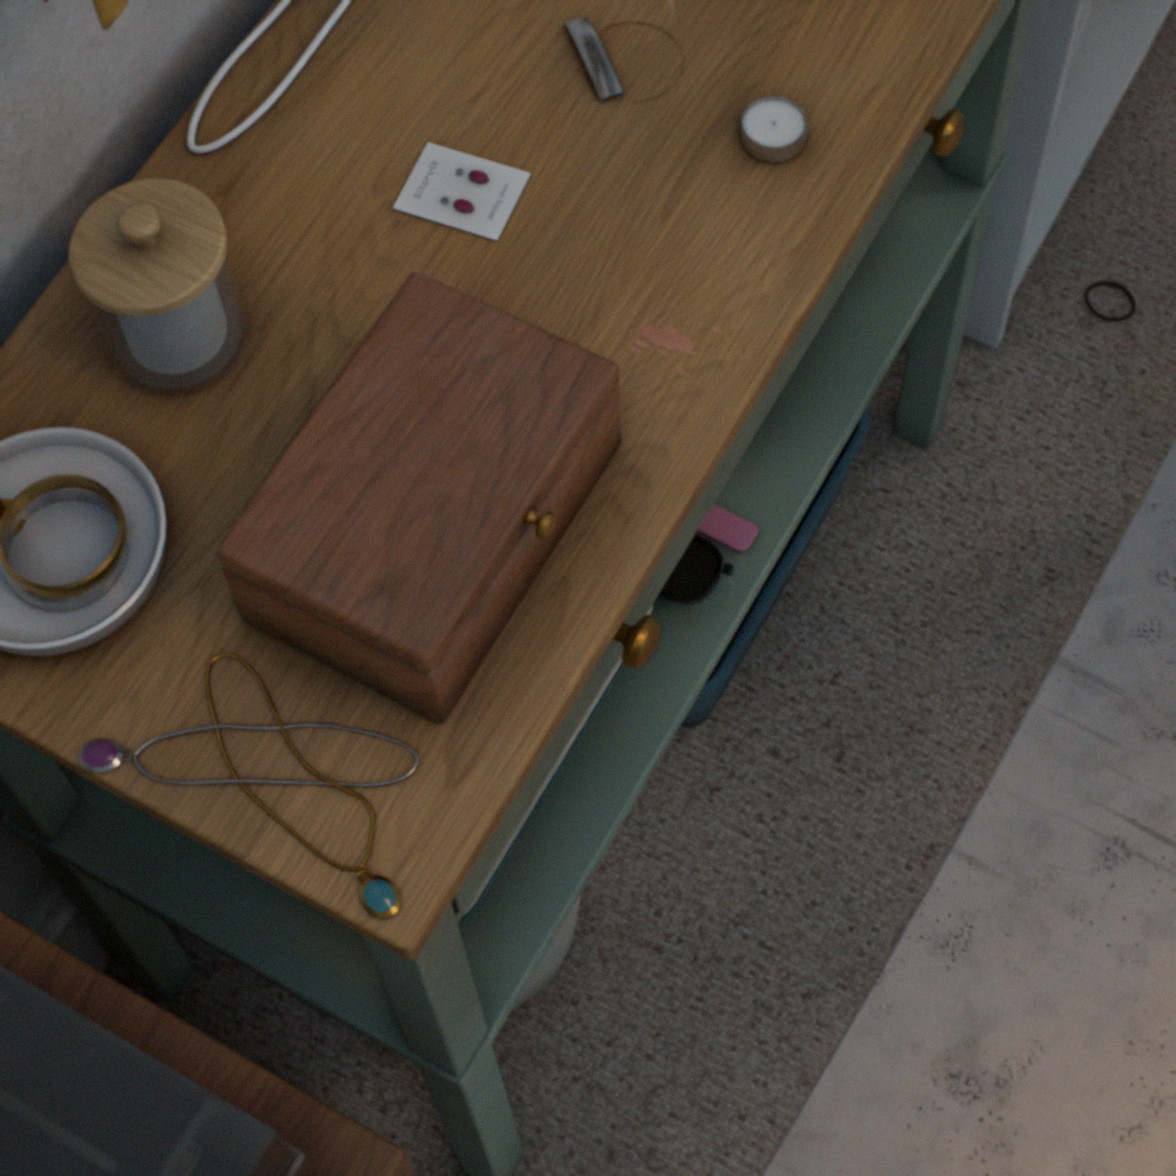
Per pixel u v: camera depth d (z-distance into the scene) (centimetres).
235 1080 121.6
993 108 162.1
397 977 123.8
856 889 190.0
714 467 121.0
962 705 197.2
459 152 129.0
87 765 112.6
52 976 124.4
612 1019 185.6
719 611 155.5
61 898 175.0
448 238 126.5
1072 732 100.6
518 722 113.4
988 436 209.1
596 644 115.3
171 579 117.4
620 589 116.5
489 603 111.1
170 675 115.0
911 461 208.1
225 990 187.3
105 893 162.0
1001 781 99.7
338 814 111.4
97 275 114.7
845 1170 92.2
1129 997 95.1
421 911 109.1
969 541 204.3
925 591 202.2
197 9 134.9
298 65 131.8
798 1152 92.6
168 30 133.0
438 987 124.5
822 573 203.2
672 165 128.4
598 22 133.2
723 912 189.4
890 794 193.7
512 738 113.0
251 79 132.0
